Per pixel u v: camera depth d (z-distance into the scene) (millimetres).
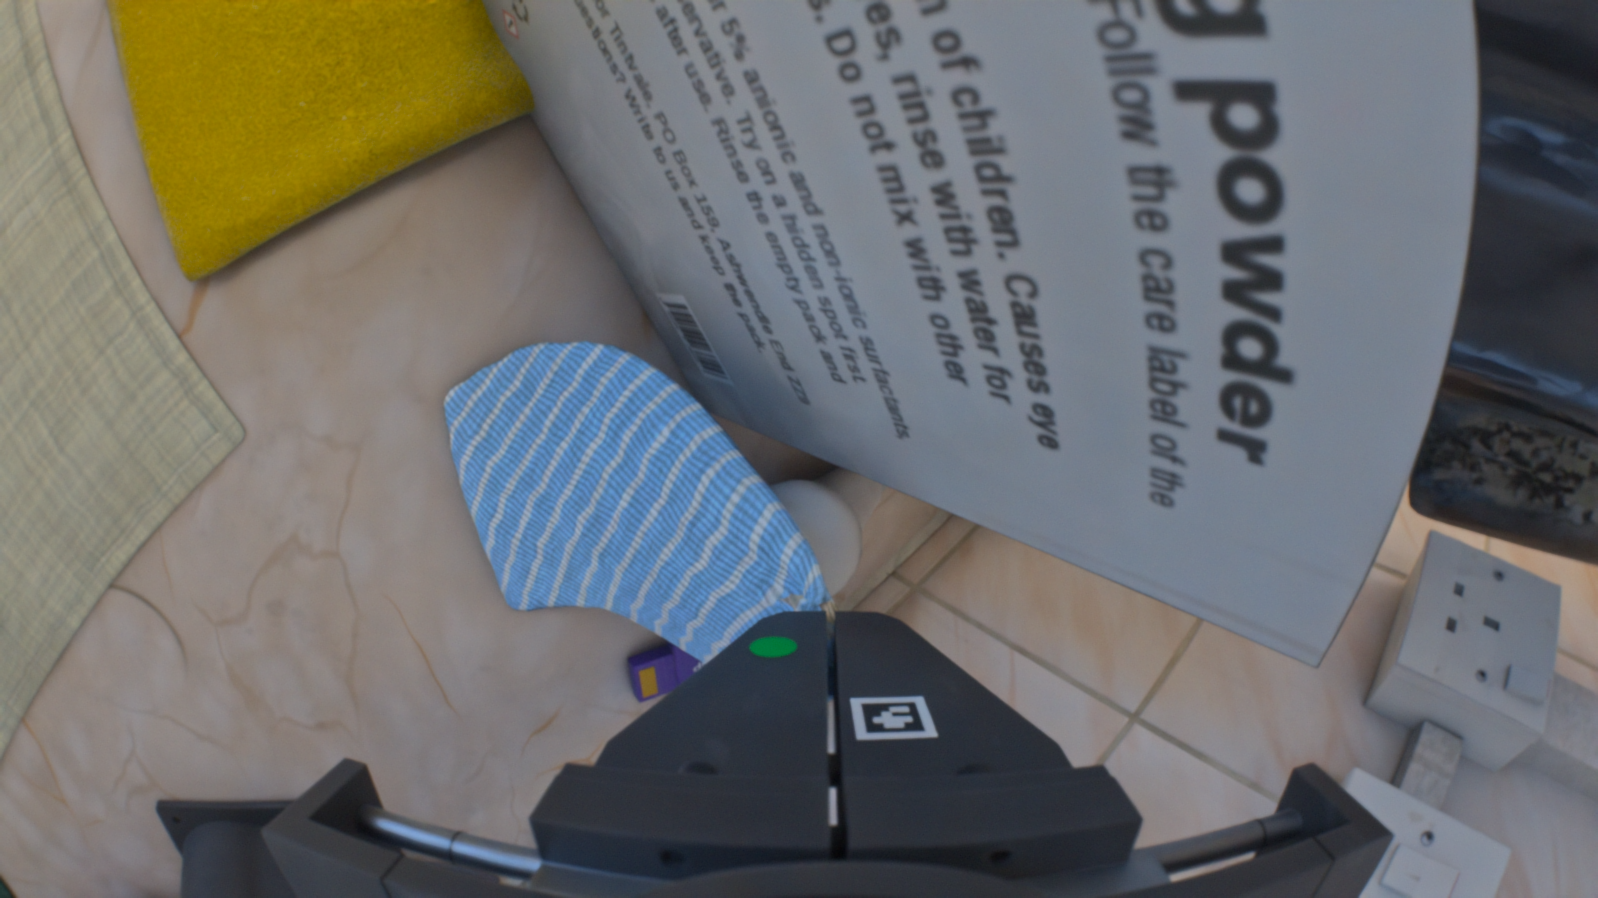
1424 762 144
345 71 118
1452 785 136
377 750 203
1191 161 53
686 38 95
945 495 153
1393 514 58
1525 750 115
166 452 124
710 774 69
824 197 105
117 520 113
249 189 113
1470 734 135
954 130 75
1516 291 110
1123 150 59
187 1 71
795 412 185
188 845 132
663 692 280
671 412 170
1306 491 69
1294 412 64
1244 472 77
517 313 195
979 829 56
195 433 130
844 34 73
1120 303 76
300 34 102
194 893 112
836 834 69
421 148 143
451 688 220
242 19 88
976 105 69
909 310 111
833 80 82
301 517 164
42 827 76
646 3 93
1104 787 61
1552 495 135
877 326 123
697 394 245
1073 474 109
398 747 209
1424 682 151
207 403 131
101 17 53
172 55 77
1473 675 136
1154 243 65
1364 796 135
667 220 154
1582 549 120
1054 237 76
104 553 110
